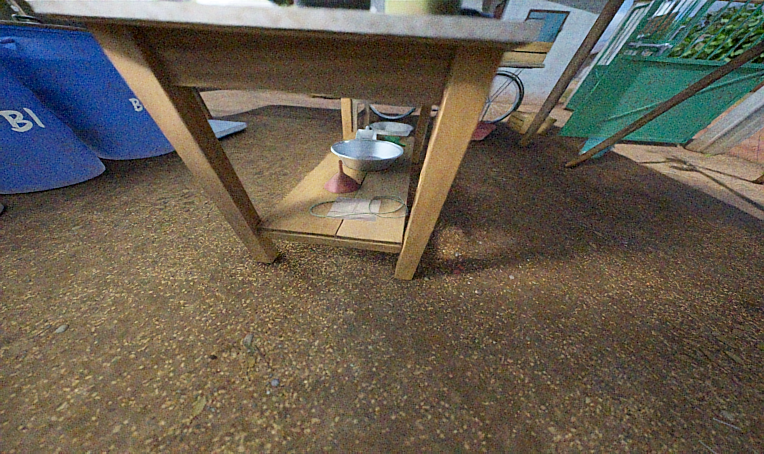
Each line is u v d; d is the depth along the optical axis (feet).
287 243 3.034
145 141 4.864
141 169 4.583
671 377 1.931
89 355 1.824
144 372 1.750
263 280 2.519
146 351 1.871
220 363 1.829
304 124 8.338
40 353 1.816
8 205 3.376
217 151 1.638
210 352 1.891
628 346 2.132
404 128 7.487
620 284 2.764
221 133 6.280
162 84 1.207
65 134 3.746
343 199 2.759
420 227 1.864
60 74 3.680
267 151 5.834
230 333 2.027
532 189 4.845
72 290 2.289
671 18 9.716
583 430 1.611
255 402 1.637
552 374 1.898
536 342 2.115
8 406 1.546
